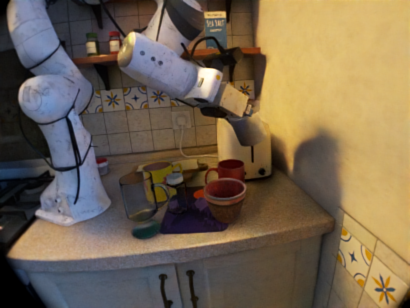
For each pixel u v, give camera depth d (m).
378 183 0.378
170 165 0.644
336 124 0.487
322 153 0.552
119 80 0.924
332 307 0.515
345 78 0.442
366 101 0.393
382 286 0.353
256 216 0.545
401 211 0.329
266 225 0.508
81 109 0.582
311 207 0.564
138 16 0.884
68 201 0.531
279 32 0.720
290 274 0.584
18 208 0.616
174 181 0.540
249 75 1.016
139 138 0.991
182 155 1.031
